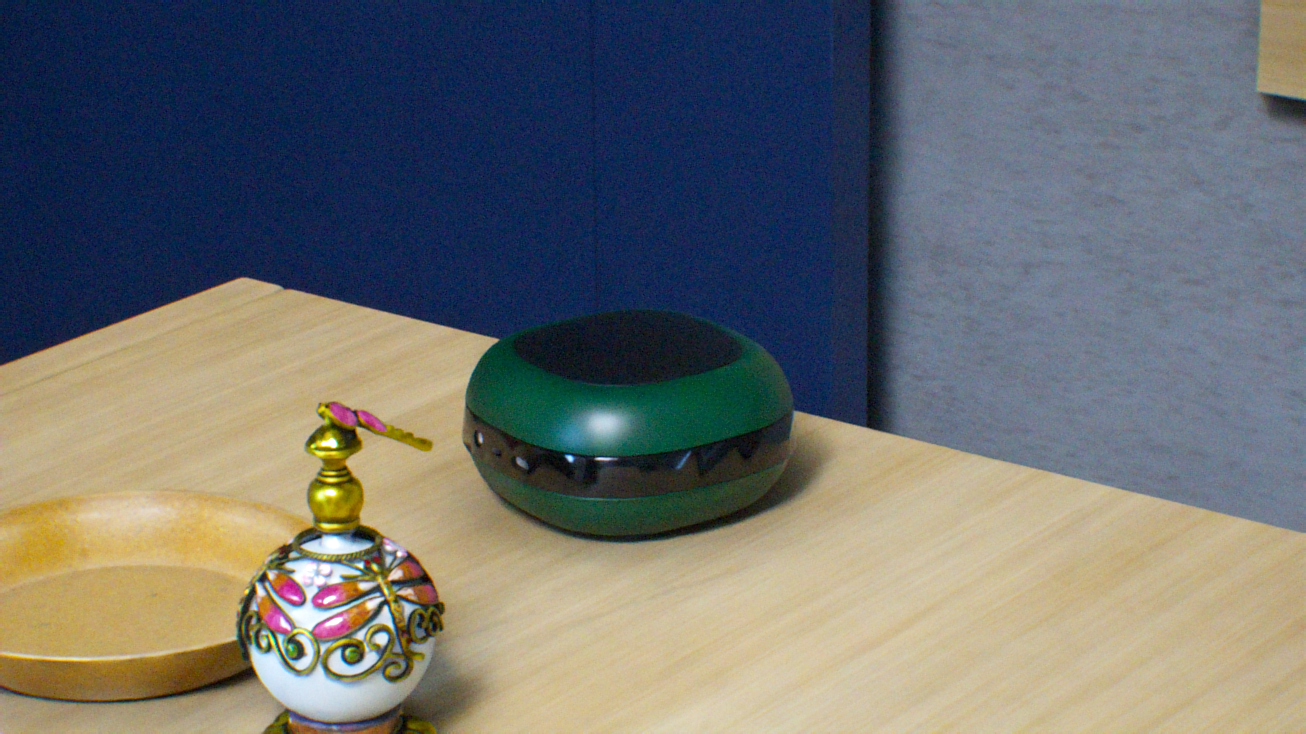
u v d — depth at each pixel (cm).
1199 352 246.9
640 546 131.9
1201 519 133.6
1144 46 242.9
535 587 128.5
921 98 254.9
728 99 245.8
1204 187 243.1
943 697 119.4
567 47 253.1
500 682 121.0
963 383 259.4
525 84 256.3
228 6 271.7
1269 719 117.5
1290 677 120.5
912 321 260.7
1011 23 248.7
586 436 129.4
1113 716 117.9
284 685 112.9
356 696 112.7
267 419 144.7
